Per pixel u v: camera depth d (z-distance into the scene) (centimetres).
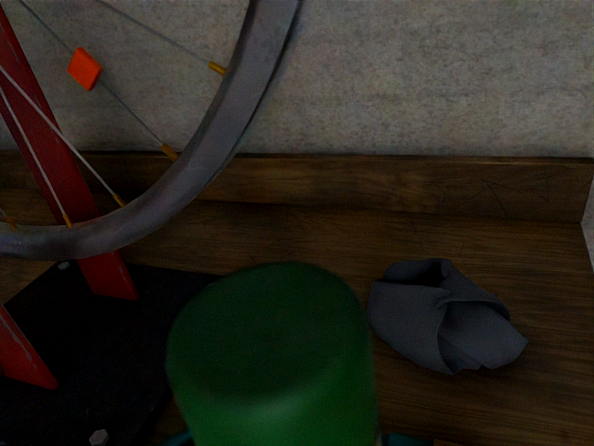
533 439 29.0
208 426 11.6
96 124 66.9
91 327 42.9
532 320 37.3
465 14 42.2
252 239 54.2
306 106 53.3
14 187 79.6
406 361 35.6
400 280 37.1
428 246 47.9
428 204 52.6
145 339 40.4
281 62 21.0
